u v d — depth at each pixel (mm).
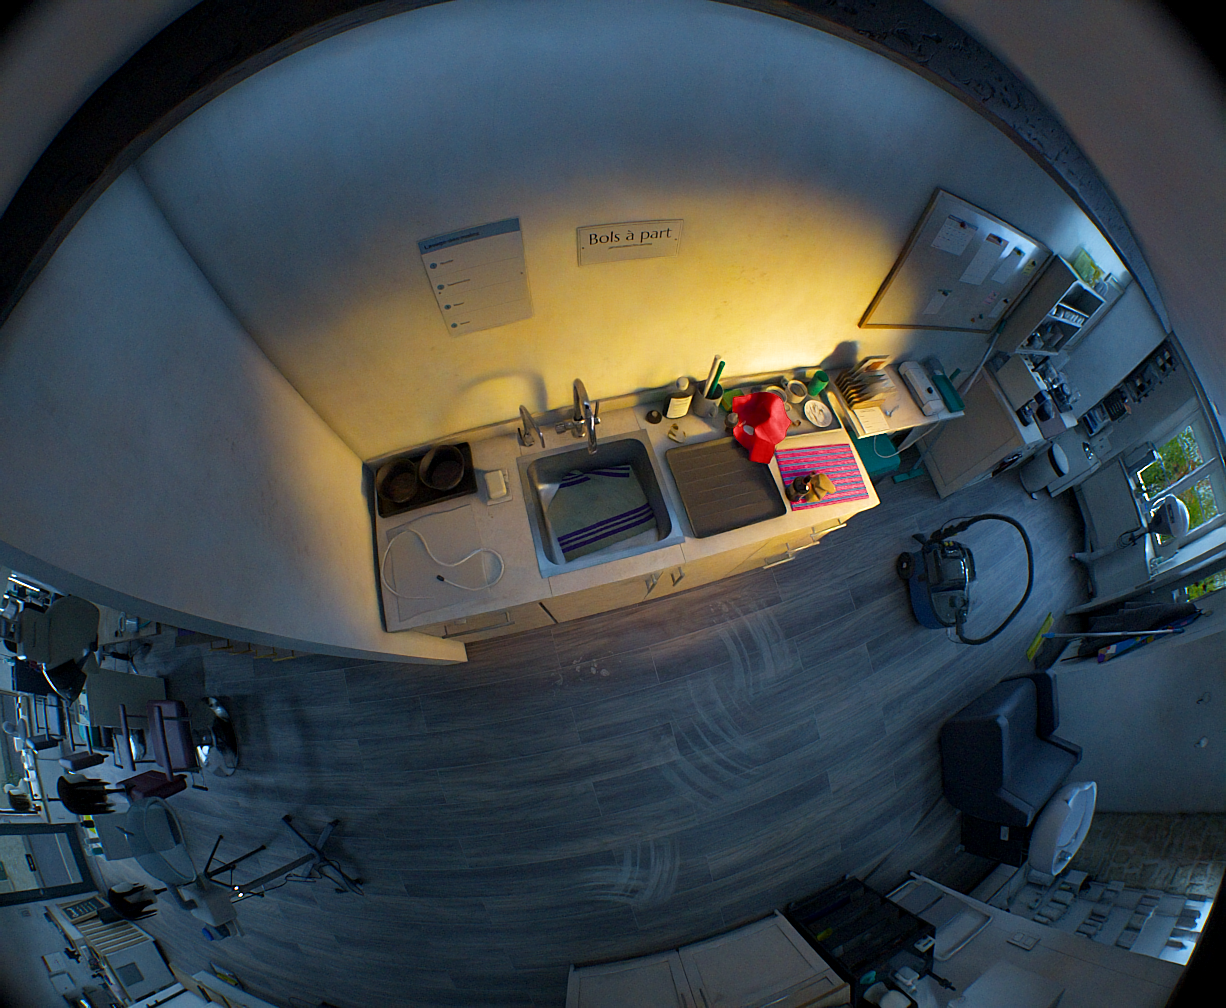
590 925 1437
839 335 1258
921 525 2213
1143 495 1285
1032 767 1084
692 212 737
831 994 588
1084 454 1774
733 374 1386
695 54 372
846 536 2190
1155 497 1143
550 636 2013
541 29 305
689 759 1792
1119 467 1551
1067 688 1434
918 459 2387
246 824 1479
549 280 854
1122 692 859
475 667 1953
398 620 1155
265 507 703
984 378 1646
